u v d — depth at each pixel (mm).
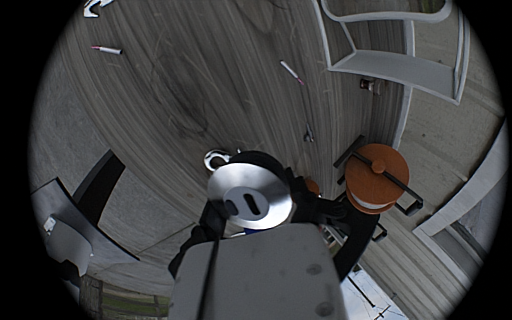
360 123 357
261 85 184
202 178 213
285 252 55
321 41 181
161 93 127
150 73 108
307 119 254
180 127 160
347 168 363
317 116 262
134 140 132
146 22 70
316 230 62
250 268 51
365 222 61
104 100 85
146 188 923
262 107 202
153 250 1276
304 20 150
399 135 326
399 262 507
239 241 70
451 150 162
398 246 491
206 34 116
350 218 69
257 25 134
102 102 84
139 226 1025
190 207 229
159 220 1130
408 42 147
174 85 131
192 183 208
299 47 174
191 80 139
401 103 248
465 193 113
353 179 335
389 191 257
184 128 164
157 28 83
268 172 102
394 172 273
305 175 341
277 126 231
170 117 147
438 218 221
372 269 931
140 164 150
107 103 90
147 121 133
